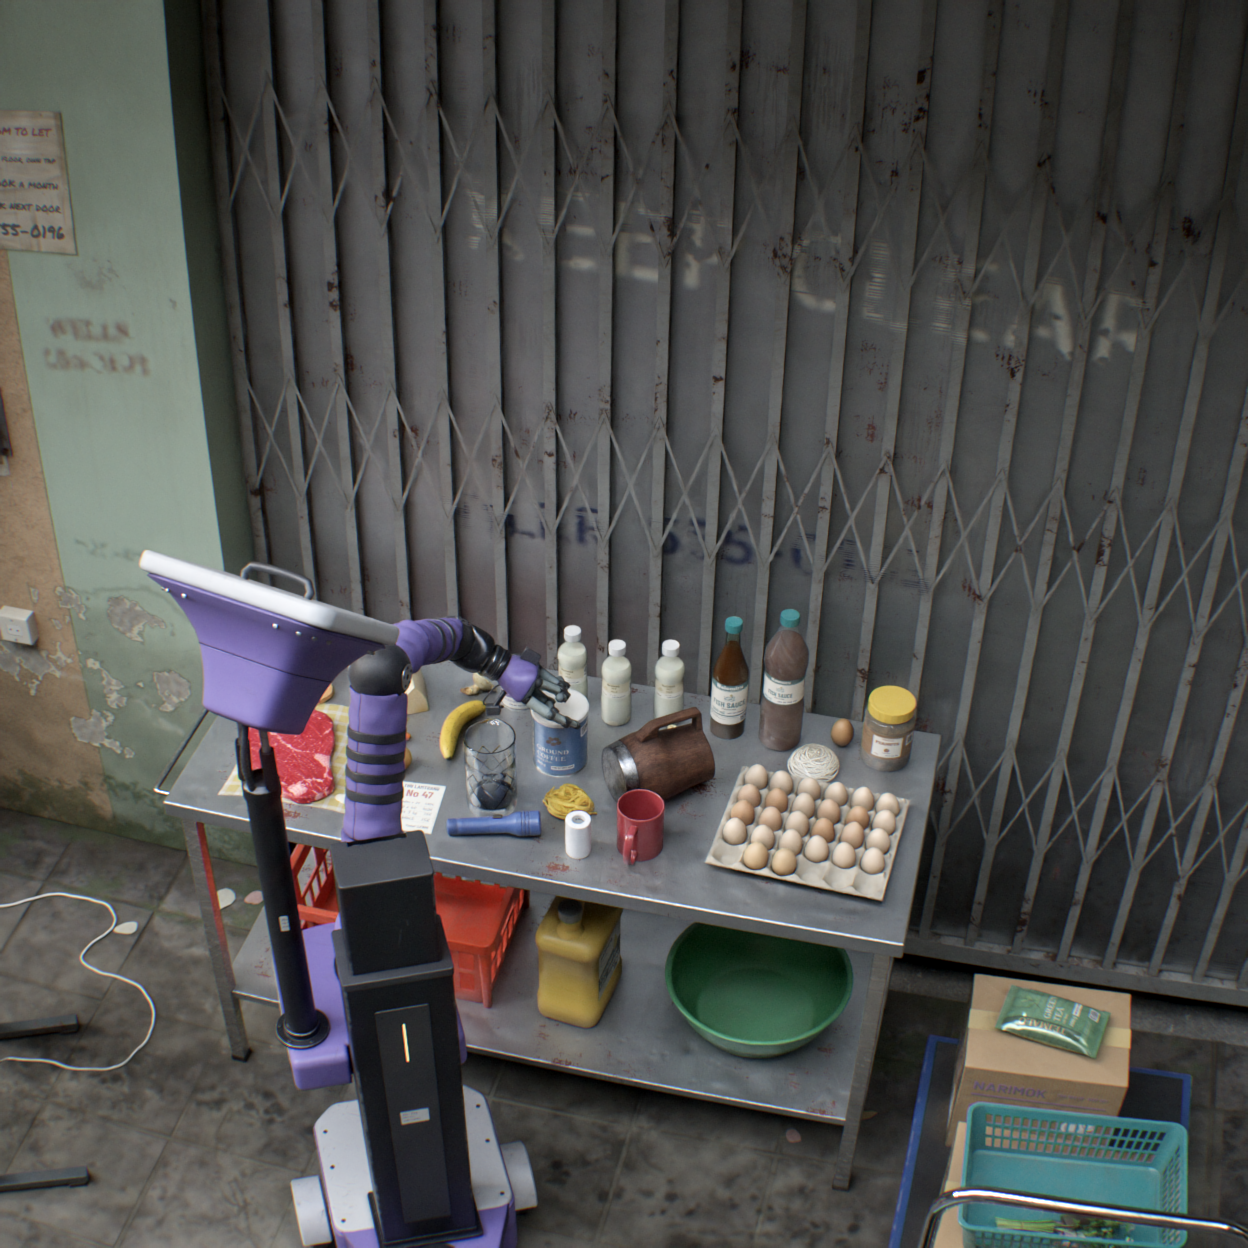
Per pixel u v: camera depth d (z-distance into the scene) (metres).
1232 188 2.772
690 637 3.637
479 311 3.300
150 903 4.063
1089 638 3.376
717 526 3.437
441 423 3.441
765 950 3.659
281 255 3.296
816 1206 3.448
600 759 3.351
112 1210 3.377
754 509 3.418
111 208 3.176
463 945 3.441
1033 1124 3.276
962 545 3.352
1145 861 3.668
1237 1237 2.363
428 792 3.268
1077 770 3.602
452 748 3.331
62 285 3.306
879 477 3.280
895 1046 3.777
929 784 3.310
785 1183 3.493
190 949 3.955
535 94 3.009
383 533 3.666
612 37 2.888
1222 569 3.239
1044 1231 2.876
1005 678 3.509
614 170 3.046
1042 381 3.107
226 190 3.236
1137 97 2.749
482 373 3.380
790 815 3.164
